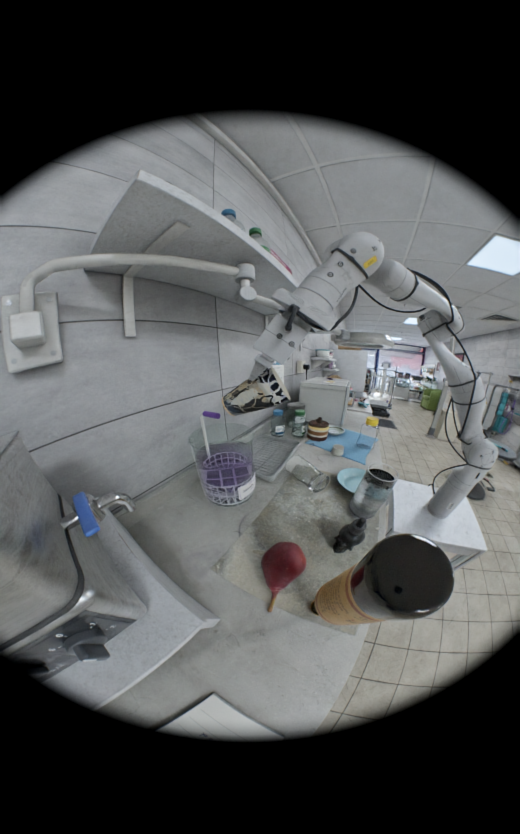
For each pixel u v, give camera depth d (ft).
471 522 0.812
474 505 2.429
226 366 1.570
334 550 0.758
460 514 0.972
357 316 9.635
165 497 1.199
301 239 2.337
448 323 0.593
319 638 0.303
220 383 1.560
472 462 0.783
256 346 0.740
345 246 0.399
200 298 1.093
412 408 12.641
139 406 0.975
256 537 0.924
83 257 0.272
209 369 1.404
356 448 1.885
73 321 0.508
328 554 0.748
